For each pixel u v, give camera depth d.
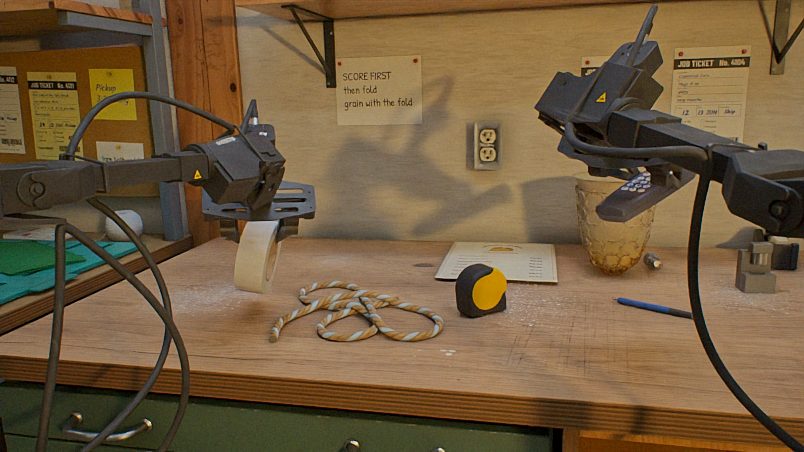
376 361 0.791
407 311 0.969
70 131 1.543
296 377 0.752
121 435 0.809
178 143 1.538
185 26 1.452
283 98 1.454
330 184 1.473
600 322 0.901
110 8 1.254
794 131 1.234
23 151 1.586
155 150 1.456
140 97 0.665
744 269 1.022
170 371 0.790
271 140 0.841
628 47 0.696
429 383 0.727
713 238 1.310
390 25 1.364
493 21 1.315
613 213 0.705
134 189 1.539
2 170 0.454
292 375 0.758
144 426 0.831
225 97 1.468
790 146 1.242
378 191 1.451
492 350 0.815
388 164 1.432
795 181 0.354
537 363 0.772
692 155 0.432
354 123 1.428
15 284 1.130
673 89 1.265
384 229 1.468
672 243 1.331
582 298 1.006
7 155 1.600
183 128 1.509
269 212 0.831
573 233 1.372
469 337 0.860
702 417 0.653
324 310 0.984
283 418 0.791
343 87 1.415
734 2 1.210
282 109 1.460
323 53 1.410
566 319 0.917
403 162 1.423
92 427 0.863
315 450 0.791
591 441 1.101
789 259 1.121
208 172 0.653
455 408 0.713
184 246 1.526
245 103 1.477
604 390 0.699
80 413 0.862
